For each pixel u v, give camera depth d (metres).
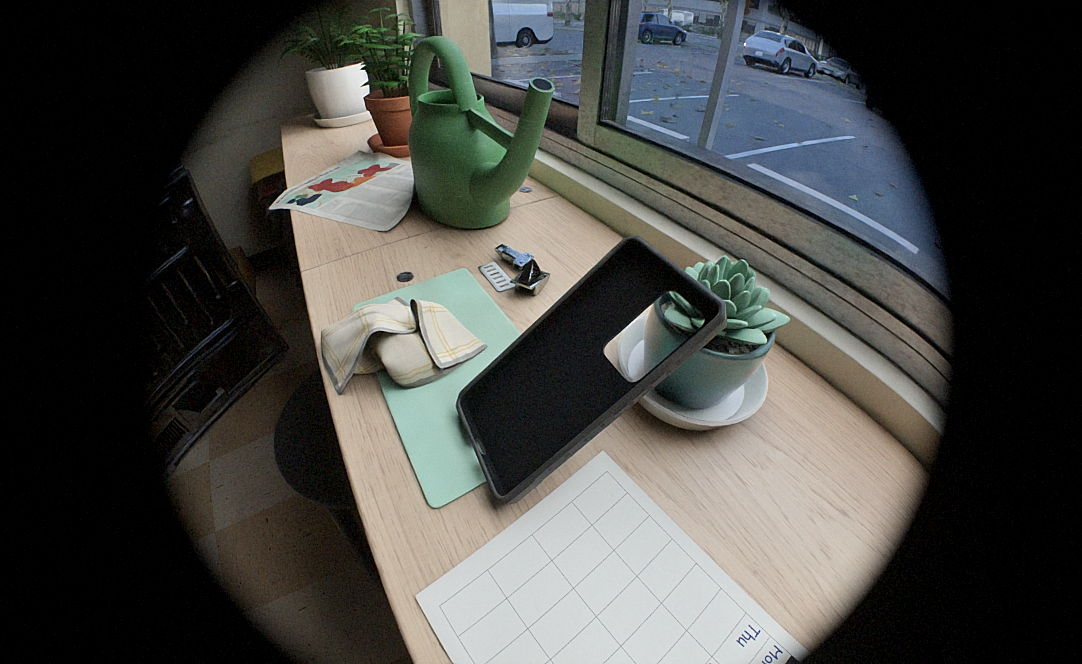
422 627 0.166
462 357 0.285
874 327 0.260
